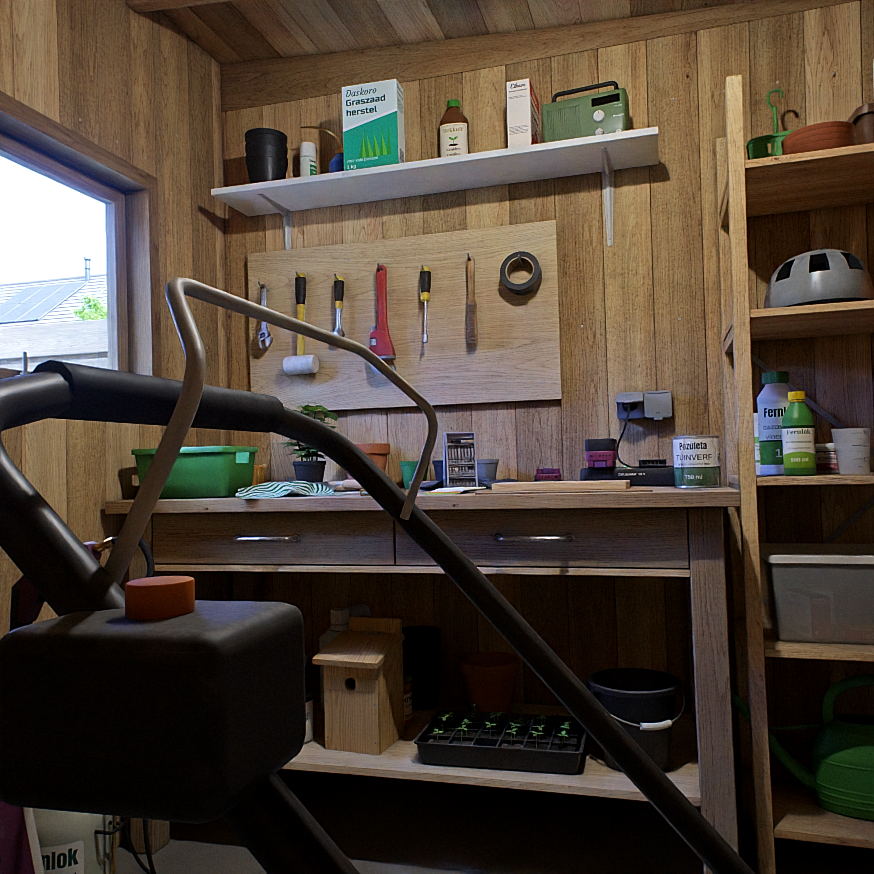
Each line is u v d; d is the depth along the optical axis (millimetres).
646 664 2212
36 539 281
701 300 2194
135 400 429
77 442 1930
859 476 1716
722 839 568
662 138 2234
